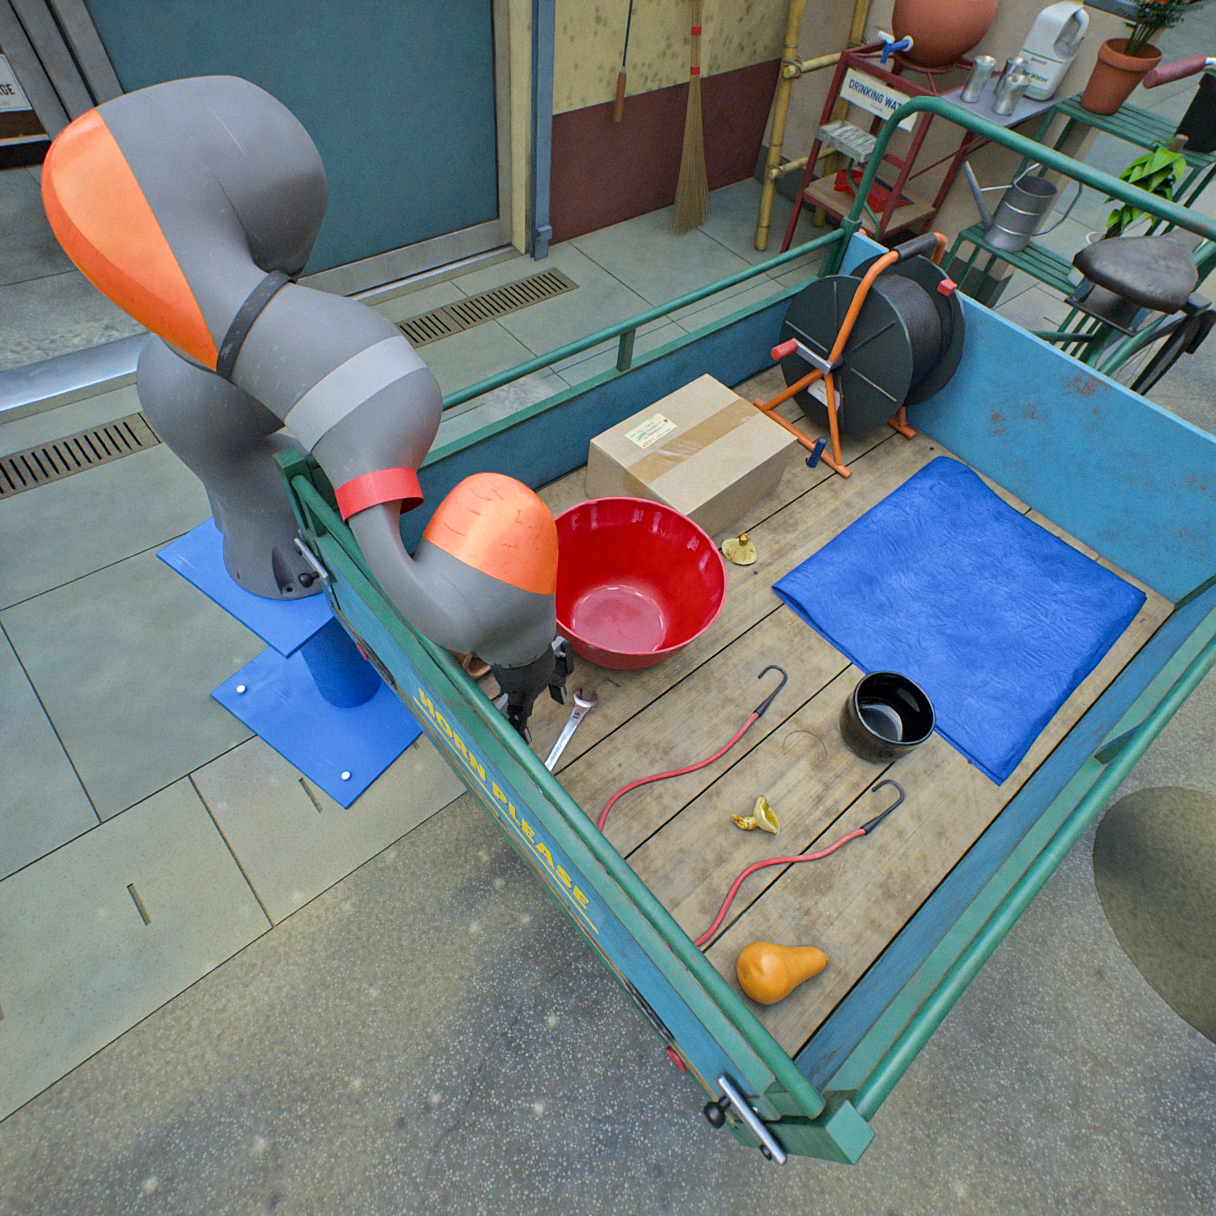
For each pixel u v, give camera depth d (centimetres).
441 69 226.4
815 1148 60.6
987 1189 128.9
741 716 108.8
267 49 195.1
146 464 202.9
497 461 117.7
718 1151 127.3
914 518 133.8
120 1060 126.3
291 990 134.3
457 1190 120.8
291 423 63.0
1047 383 128.1
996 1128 134.0
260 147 58.2
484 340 250.6
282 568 119.7
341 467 62.8
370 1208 118.6
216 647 172.8
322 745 160.5
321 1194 119.0
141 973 133.7
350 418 60.8
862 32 272.0
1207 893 163.8
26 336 226.9
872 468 143.7
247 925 139.7
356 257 248.9
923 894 96.3
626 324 116.3
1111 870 164.4
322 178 63.7
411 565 64.1
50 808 148.4
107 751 156.1
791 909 93.5
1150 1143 135.9
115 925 137.6
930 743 109.5
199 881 143.3
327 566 100.6
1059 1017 145.8
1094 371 122.7
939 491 137.9
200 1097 124.4
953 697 114.0
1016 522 138.5
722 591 103.4
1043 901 158.7
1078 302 135.5
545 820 78.6
